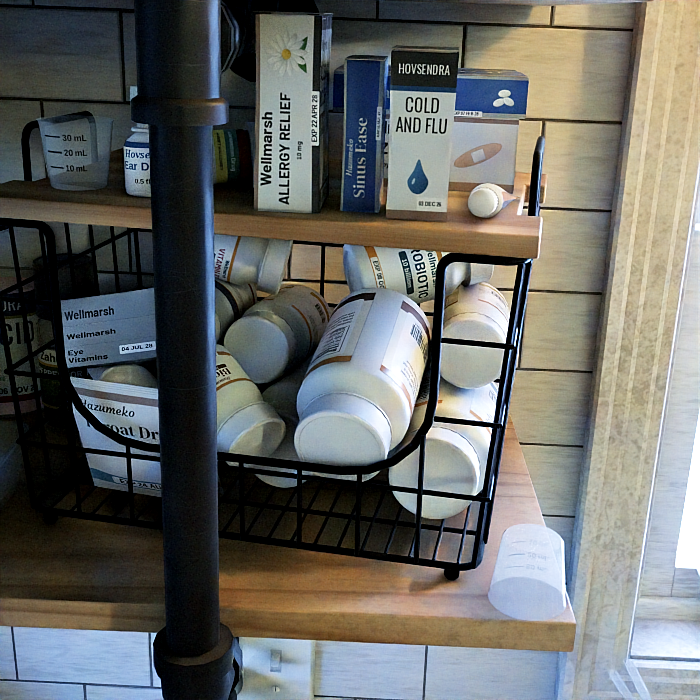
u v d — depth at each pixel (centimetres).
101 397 57.7
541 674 88.4
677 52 69.4
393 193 50.1
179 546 46.9
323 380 55.9
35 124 58.8
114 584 54.3
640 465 80.0
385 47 71.2
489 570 56.9
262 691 89.2
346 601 53.5
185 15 38.7
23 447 59.2
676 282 75.2
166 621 49.3
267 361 64.3
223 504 63.5
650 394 78.0
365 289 62.6
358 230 49.6
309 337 66.8
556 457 81.4
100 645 88.9
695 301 83.6
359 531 56.0
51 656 89.4
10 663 89.8
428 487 58.2
